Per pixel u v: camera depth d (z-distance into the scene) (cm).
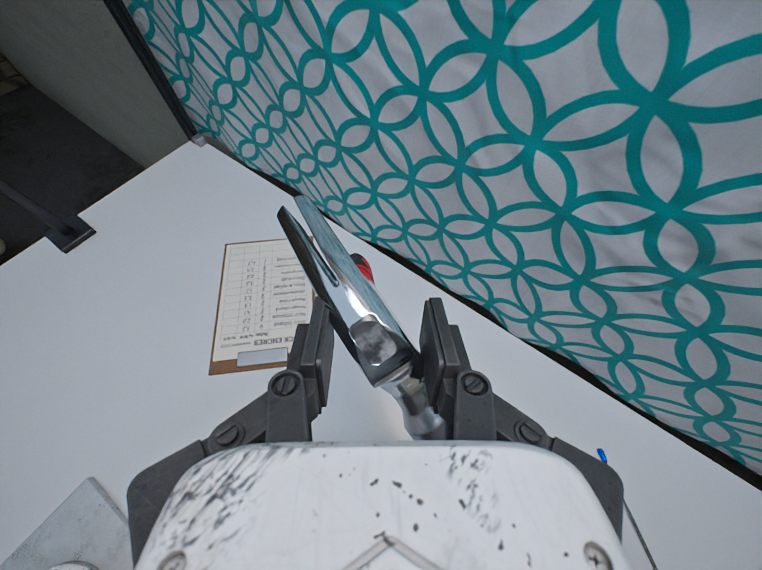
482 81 25.9
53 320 50.6
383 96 33.2
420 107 31.6
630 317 35.0
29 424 43.6
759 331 27.2
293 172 59.3
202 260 56.2
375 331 13.0
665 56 19.1
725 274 25.6
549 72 22.7
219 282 54.2
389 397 45.9
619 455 42.9
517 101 25.3
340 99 36.5
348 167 45.1
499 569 6.0
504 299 47.0
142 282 54.0
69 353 48.2
